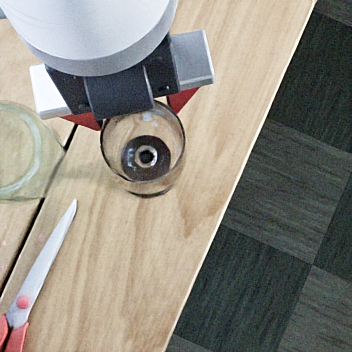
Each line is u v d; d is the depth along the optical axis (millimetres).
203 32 466
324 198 1590
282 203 1588
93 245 700
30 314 695
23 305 684
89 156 704
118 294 698
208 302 1574
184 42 464
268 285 1579
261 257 1581
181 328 1570
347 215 1590
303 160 1593
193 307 1573
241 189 1588
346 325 1578
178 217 703
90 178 703
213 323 1572
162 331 697
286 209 1587
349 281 1583
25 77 706
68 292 697
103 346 695
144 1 327
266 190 1589
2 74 706
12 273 697
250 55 712
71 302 696
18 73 706
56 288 697
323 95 1601
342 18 1611
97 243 700
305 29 1608
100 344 695
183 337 1569
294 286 1580
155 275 699
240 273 1579
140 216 702
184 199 704
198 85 466
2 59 706
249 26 713
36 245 698
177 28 712
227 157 706
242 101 709
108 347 695
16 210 700
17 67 706
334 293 1581
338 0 1612
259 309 1576
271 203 1587
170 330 697
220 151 707
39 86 464
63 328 695
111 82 403
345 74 1605
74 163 703
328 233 1587
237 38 712
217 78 710
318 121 1598
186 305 1573
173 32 711
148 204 703
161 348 696
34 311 695
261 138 1594
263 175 1590
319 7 1611
